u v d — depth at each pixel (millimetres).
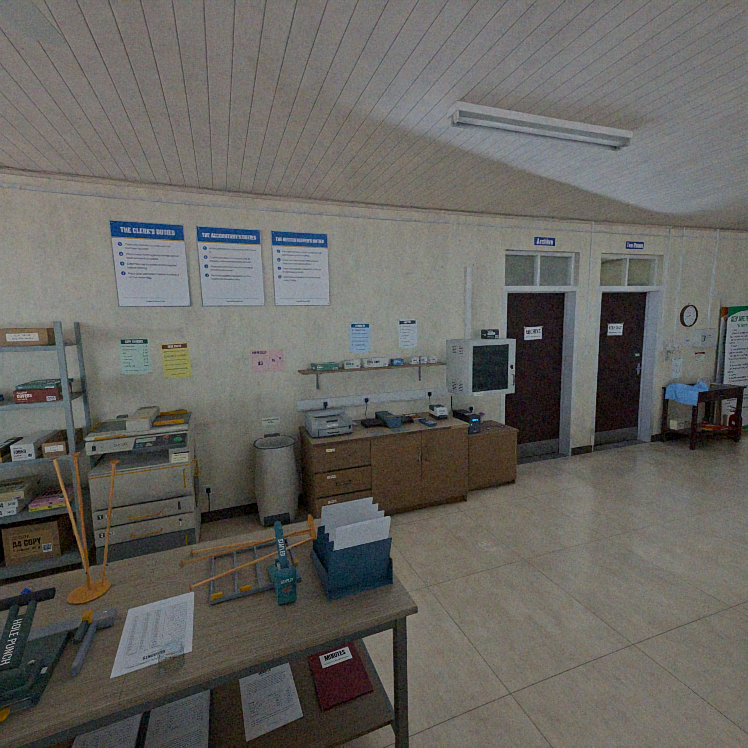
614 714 1832
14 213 2916
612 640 2227
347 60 1739
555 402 5113
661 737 1742
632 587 2646
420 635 2270
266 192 3419
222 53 1686
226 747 1478
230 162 2782
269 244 3532
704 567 2852
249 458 3678
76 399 3163
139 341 3264
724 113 2349
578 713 1835
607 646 2188
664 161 3022
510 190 3538
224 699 1656
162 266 3256
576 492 4039
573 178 3296
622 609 2454
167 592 1532
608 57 1790
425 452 3624
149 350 3296
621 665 2075
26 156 2684
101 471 2677
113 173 2969
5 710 1086
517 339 4794
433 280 4138
